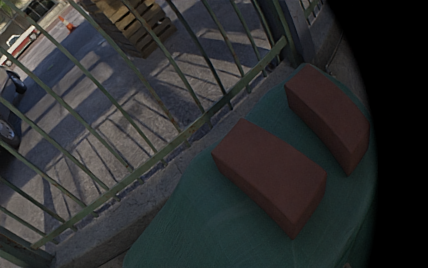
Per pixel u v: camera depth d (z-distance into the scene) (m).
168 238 0.468
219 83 0.706
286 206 0.195
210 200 0.358
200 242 0.365
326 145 0.180
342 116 0.125
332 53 0.371
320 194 0.165
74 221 1.110
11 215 1.096
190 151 0.947
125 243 1.099
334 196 0.151
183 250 0.416
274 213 0.226
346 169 0.129
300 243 0.186
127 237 1.073
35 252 1.223
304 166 0.186
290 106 0.264
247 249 0.261
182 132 0.835
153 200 0.983
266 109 0.318
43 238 1.180
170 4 0.564
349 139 0.111
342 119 0.125
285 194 0.203
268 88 0.690
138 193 1.077
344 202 0.128
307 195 0.170
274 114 0.300
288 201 0.195
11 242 1.171
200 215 0.369
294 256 0.187
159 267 0.498
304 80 0.206
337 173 0.153
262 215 0.263
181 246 0.424
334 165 0.161
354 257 0.132
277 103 0.299
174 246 0.447
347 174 0.128
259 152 0.263
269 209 0.237
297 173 0.194
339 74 0.350
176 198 0.444
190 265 0.388
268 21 0.618
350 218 0.108
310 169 0.176
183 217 0.424
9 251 1.096
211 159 0.391
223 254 0.300
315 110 0.181
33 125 0.840
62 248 1.279
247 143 0.288
